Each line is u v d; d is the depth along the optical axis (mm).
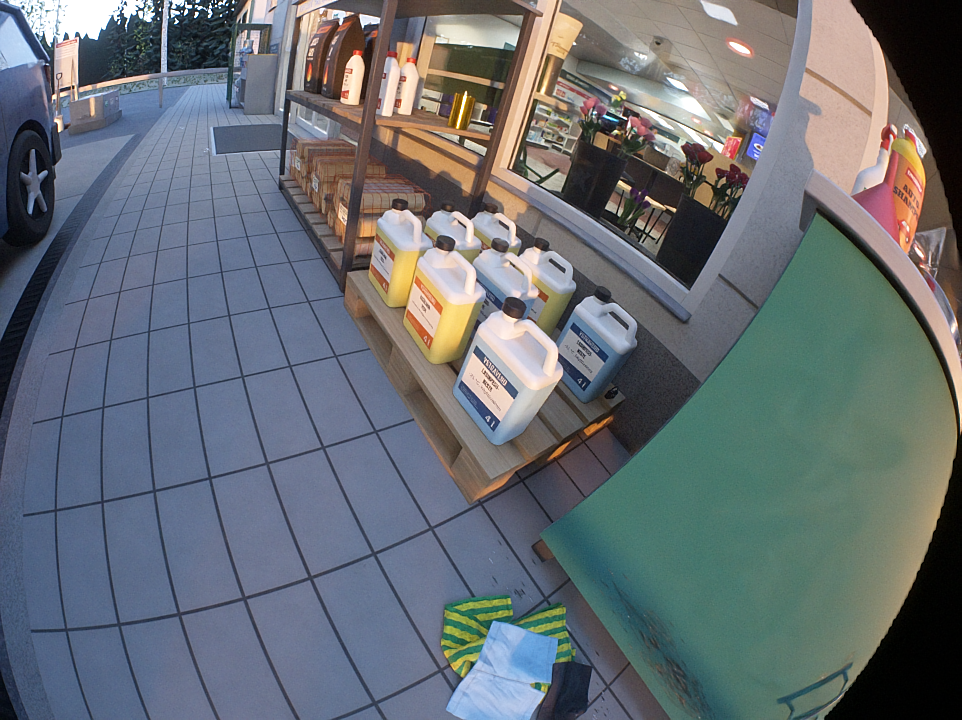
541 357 675
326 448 826
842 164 288
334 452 823
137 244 1311
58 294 975
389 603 584
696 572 338
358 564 635
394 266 972
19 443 558
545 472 883
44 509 487
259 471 741
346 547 658
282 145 1801
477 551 697
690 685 297
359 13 1052
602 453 961
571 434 830
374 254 1076
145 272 1175
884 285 117
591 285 1019
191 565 543
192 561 550
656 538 404
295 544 638
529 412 703
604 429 1037
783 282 231
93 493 569
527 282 851
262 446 790
